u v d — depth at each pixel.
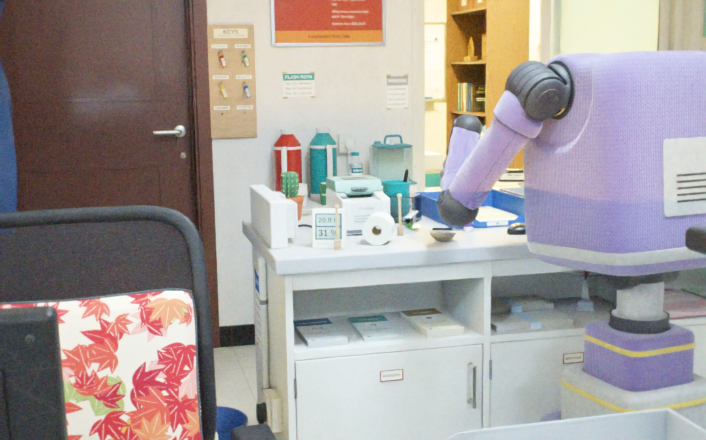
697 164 1.912
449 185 2.142
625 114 1.844
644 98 1.851
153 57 4.249
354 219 2.465
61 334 1.603
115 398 1.607
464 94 8.021
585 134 1.909
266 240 2.384
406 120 4.485
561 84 1.938
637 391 2.033
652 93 1.857
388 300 2.634
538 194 2.075
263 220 2.416
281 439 2.413
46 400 0.617
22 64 4.122
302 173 4.402
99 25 4.175
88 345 1.607
